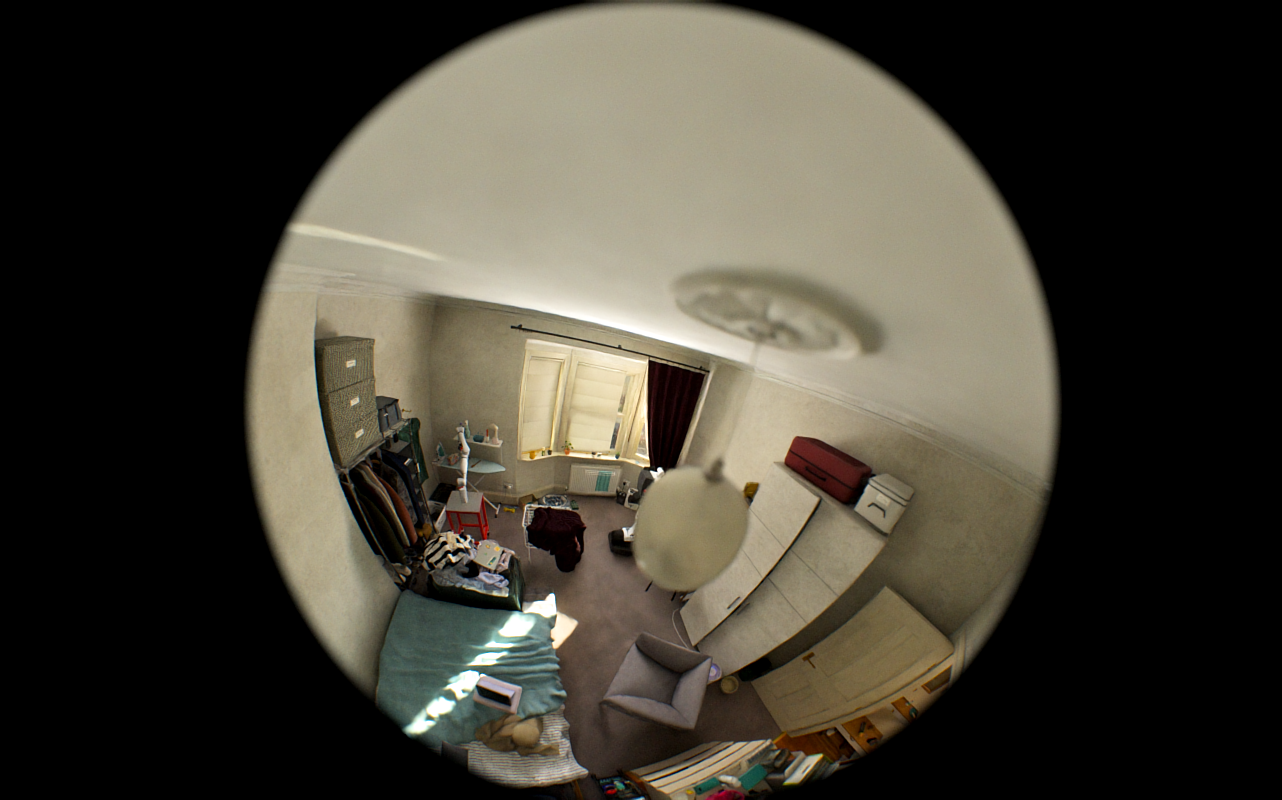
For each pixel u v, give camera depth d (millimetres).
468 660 666
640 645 1304
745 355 1624
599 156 121
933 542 603
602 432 3741
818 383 1637
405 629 548
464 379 2345
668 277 440
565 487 3703
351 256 222
